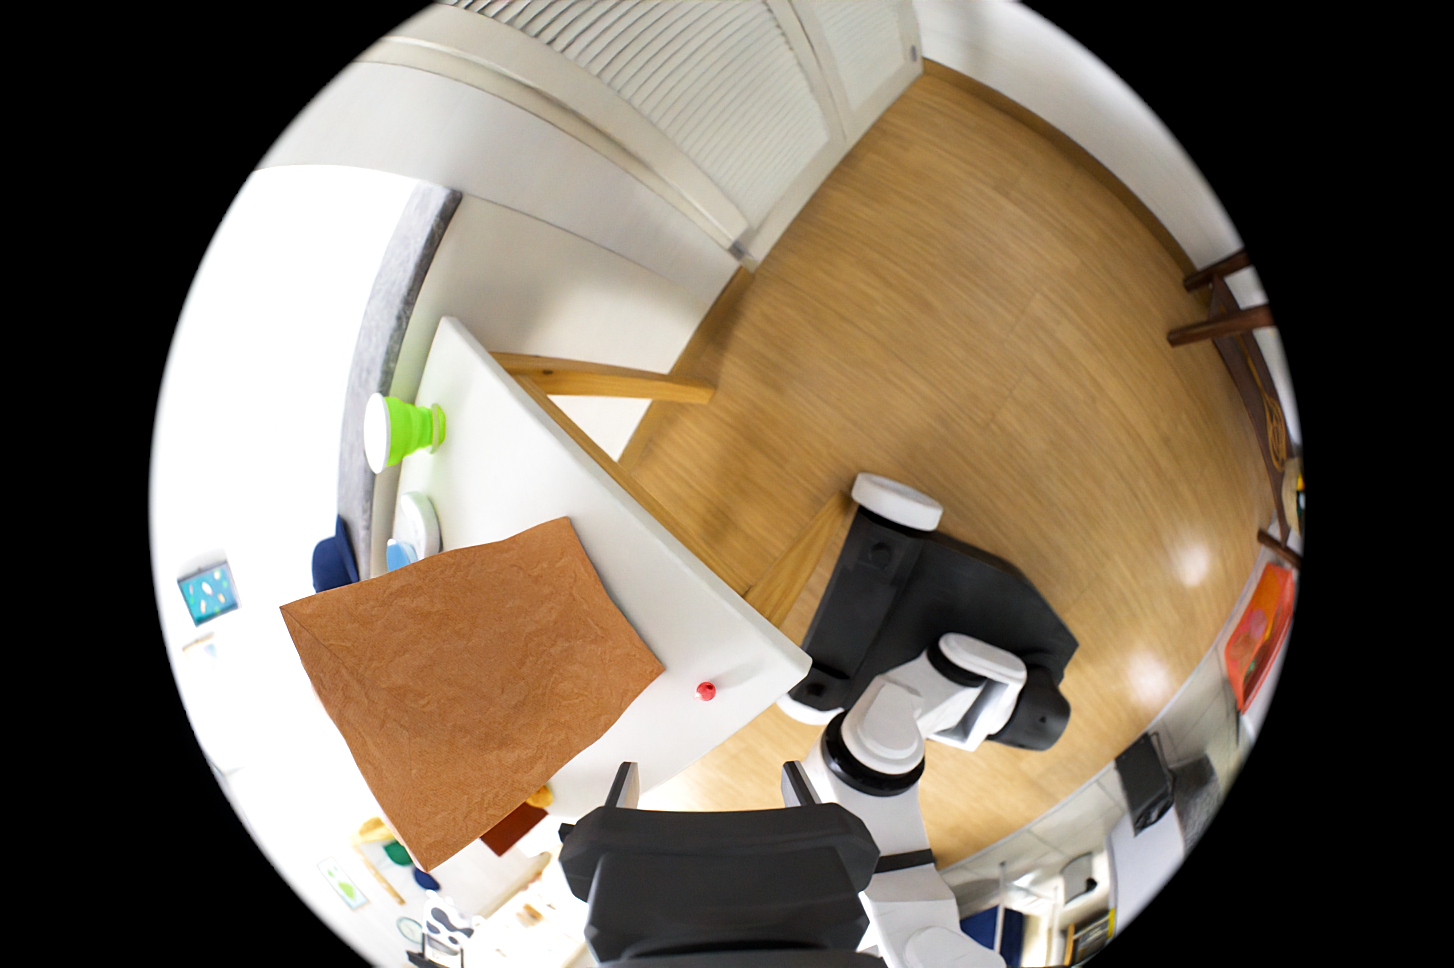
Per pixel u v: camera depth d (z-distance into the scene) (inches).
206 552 19.83
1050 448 29.57
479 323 18.26
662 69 12.04
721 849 4.07
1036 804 33.28
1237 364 10.42
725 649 11.83
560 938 149.70
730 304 37.83
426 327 15.40
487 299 17.57
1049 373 28.28
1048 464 29.91
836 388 36.74
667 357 37.13
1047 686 23.04
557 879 98.39
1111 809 27.00
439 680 6.86
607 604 12.51
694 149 18.89
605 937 2.39
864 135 29.16
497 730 7.30
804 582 18.34
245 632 32.32
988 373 30.88
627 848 3.97
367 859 42.92
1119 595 27.70
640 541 12.26
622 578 12.81
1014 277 27.59
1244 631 14.49
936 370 32.82
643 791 15.01
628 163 17.28
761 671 11.51
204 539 19.08
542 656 9.49
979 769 36.49
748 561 43.33
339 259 27.15
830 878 3.42
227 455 22.11
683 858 3.92
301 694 53.94
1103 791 28.20
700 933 2.41
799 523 40.50
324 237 22.36
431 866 3.84
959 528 34.49
